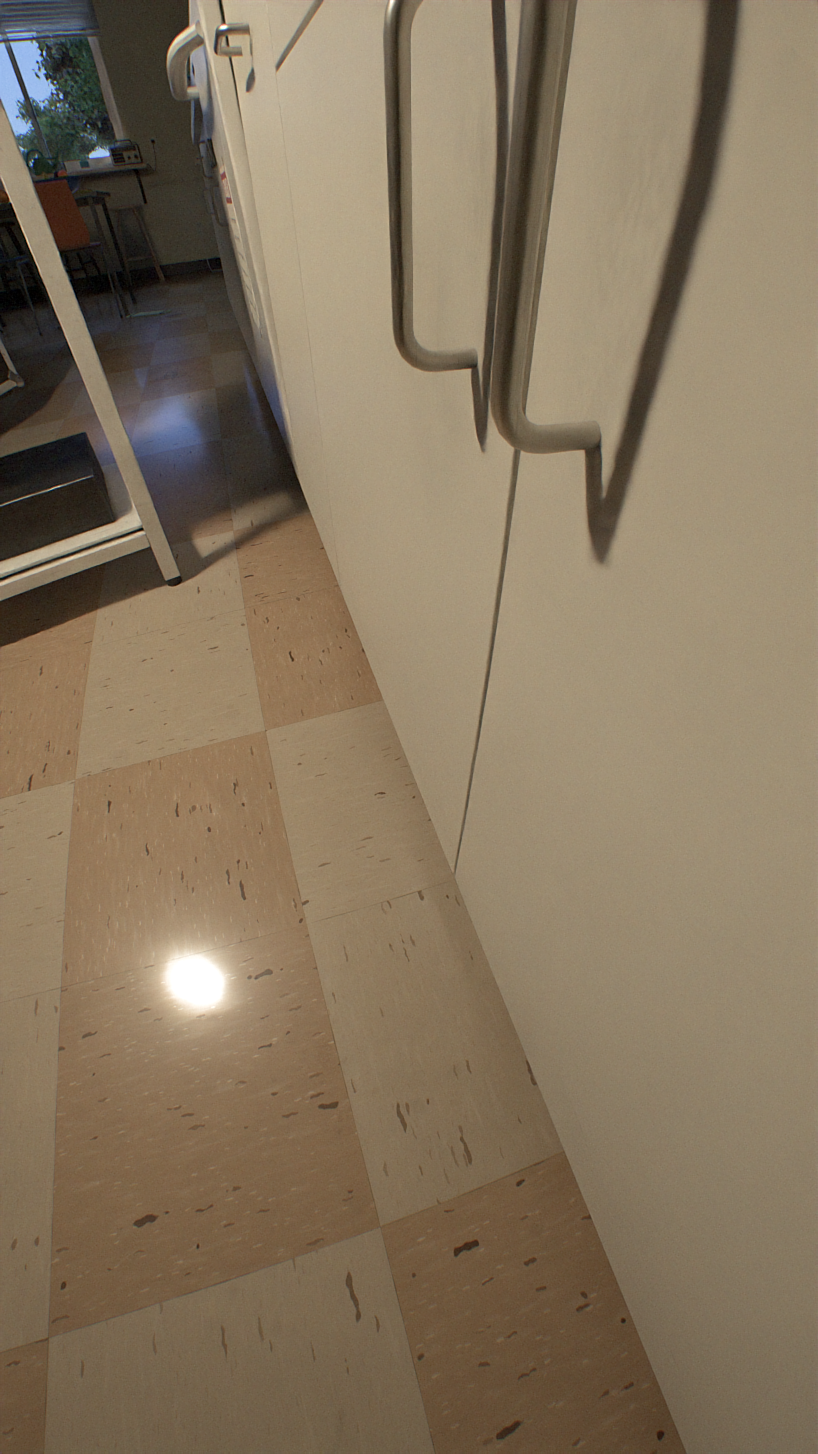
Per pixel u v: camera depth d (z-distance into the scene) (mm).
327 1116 449
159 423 1661
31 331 3202
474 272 164
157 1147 429
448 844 487
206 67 595
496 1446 299
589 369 125
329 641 889
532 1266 368
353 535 559
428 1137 436
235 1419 310
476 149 139
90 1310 349
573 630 174
